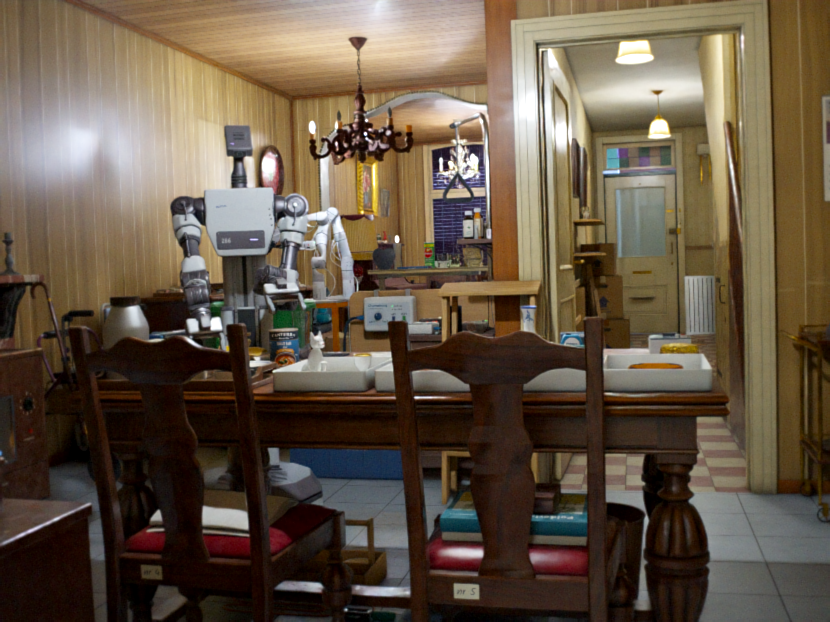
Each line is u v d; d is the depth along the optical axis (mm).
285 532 2029
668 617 1993
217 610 2795
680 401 1903
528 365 1643
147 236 6040
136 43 5938
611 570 1811
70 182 5206
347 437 2156
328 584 2227
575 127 8236
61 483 4555
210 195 3357
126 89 5812
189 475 1883
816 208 3795
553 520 1835
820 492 3437
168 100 6349
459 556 1822
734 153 5157
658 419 1977
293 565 1998
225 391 2189
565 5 4002
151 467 1901
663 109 10154
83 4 5309
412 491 1762
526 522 1728
